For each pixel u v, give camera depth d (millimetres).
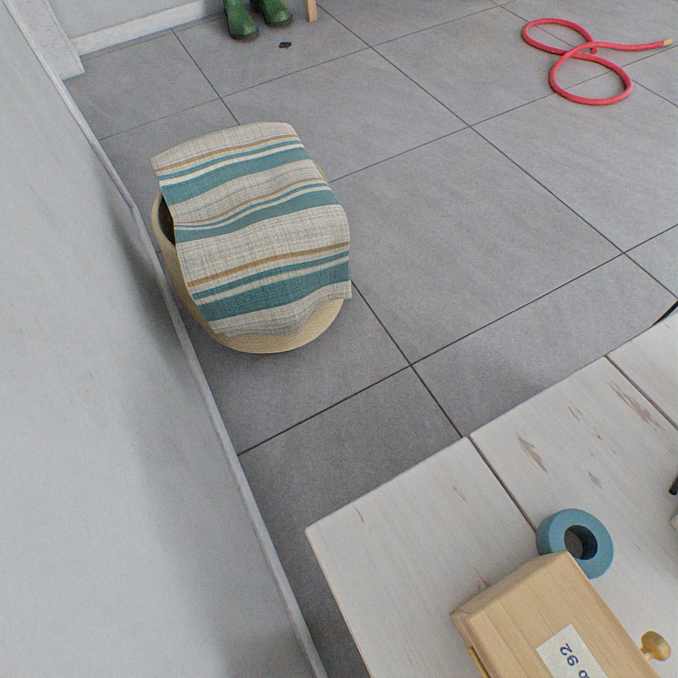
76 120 897
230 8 1653
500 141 1247
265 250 635
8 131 427
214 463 641
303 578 697
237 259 628
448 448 344
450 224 1086
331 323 952
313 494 765
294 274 658
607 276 973
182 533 374
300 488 772
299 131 1332
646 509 311
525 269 997
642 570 291
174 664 255
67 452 254
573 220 1068
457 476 332
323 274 697
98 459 288
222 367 911
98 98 1516
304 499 762
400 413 834
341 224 678
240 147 767
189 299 762
